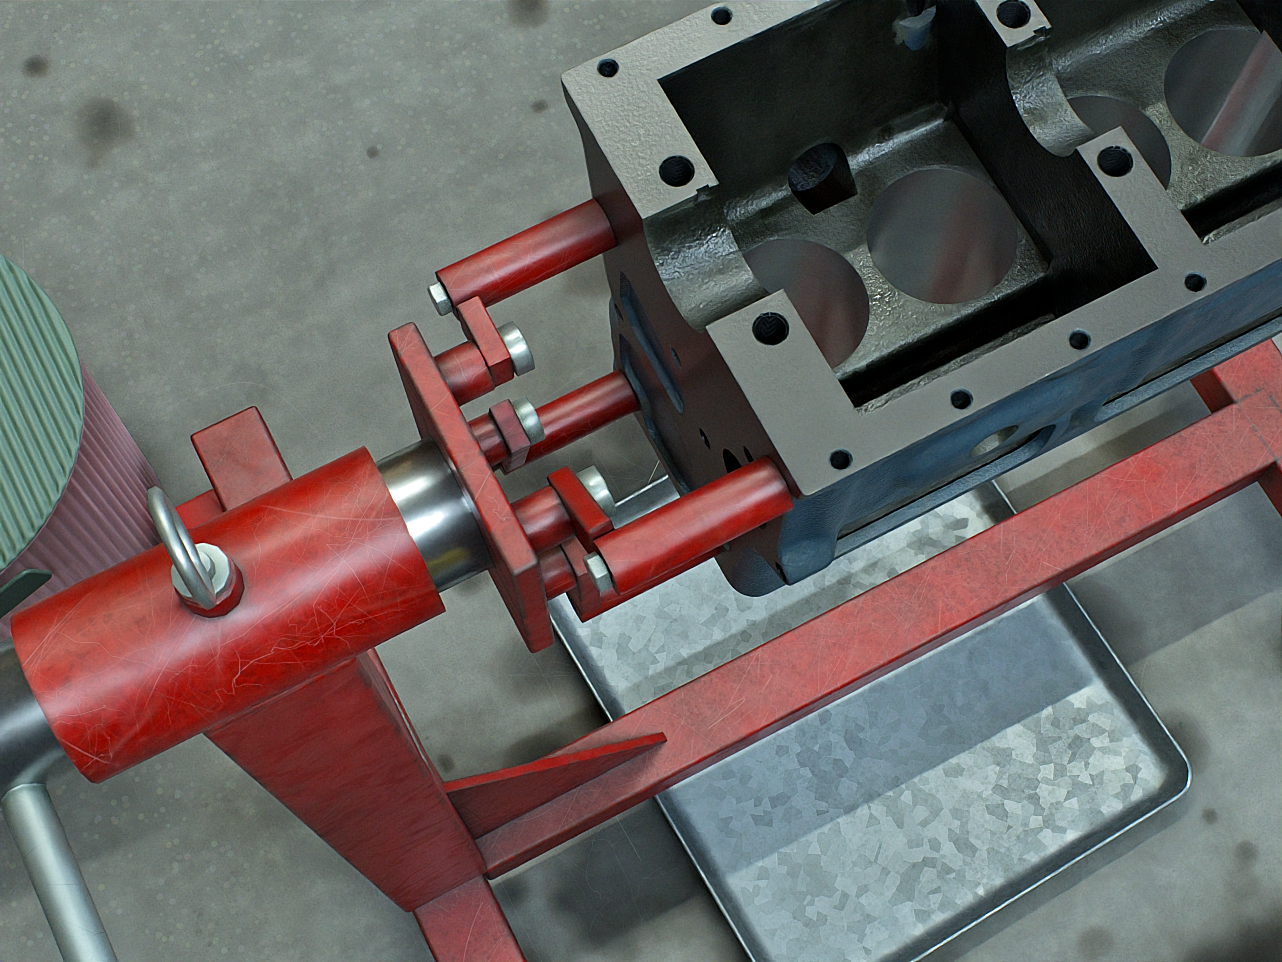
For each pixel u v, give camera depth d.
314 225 1.745
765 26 0.706
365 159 1.768
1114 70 0.799
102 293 1.724
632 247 0.718
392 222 1.745
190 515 1.563
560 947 1.523
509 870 1.434
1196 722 1.579
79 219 1.750
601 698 1.565
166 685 0.693
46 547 1.343
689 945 1.523
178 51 1.810
